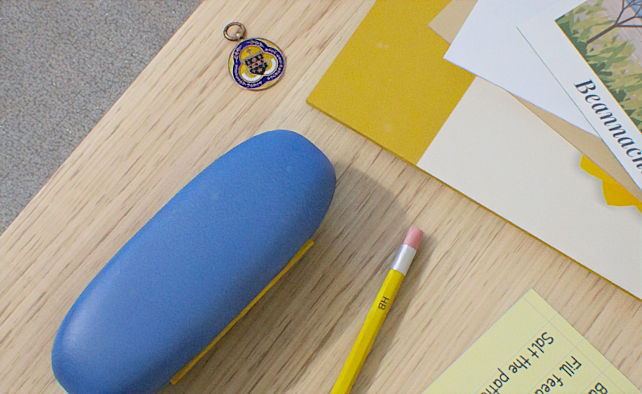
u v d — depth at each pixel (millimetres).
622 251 750
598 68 778
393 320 745
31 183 1574
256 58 790
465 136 771
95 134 780
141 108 784
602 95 773
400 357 739
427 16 792
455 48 784
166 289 713
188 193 730
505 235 758
